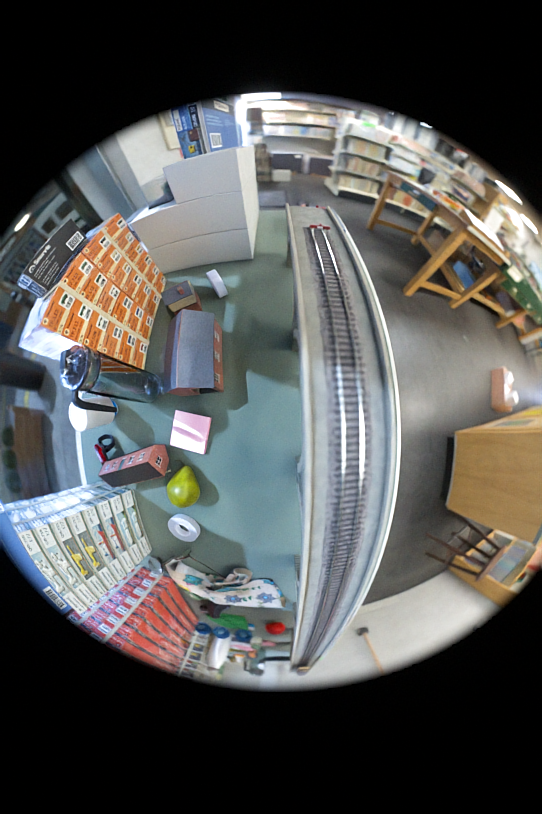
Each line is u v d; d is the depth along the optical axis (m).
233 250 0.361
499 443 0.467
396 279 1.125
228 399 0.342
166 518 0.297
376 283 1.107
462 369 1.005
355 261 0.181
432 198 0.339
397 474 0.318
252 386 0.346
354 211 1.346
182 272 0.398
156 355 0.357
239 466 0.322
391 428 0.148
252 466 0.322
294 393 0.344
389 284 1.111
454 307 1.087
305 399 0.151
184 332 0.266
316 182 1.593
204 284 0.388
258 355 0.356
